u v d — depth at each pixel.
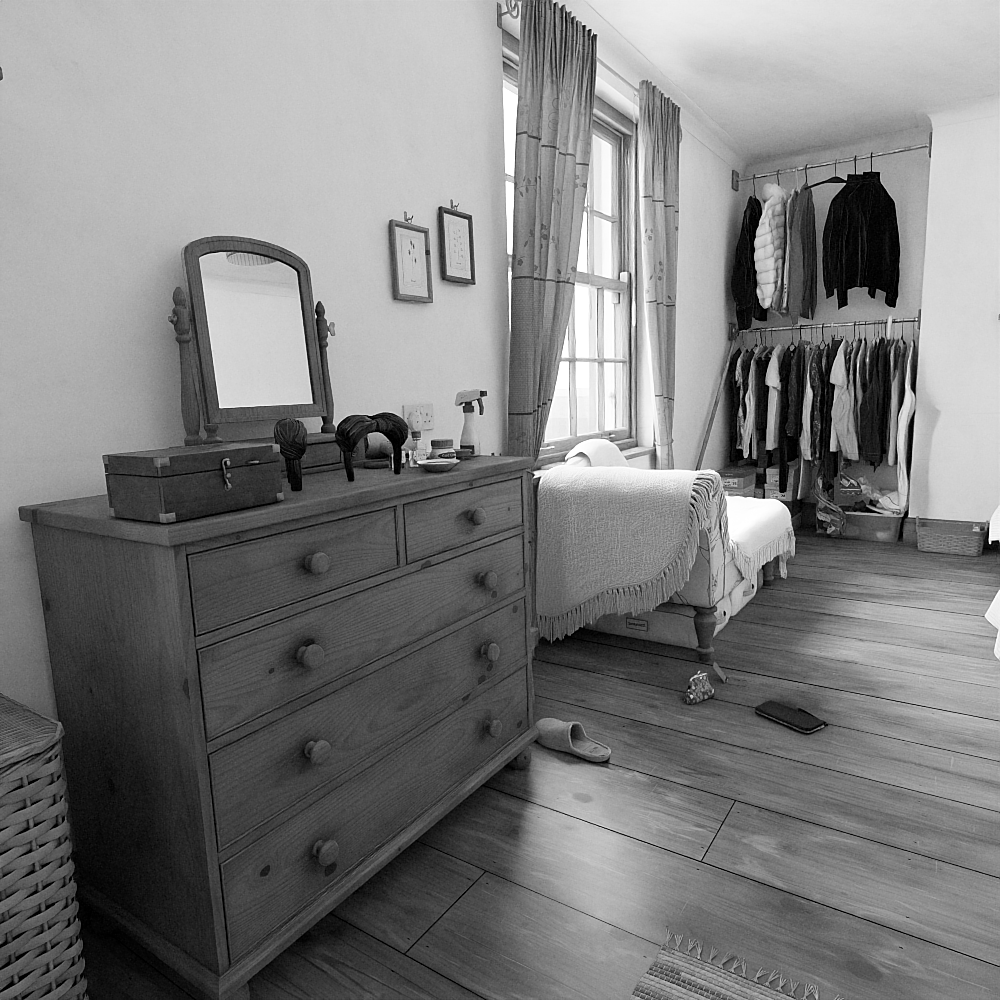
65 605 1.310
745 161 4.990
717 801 1.856
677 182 3.704
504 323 2.677
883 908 1.467
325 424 1.855
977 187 4.124
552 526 2.848
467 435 1.963
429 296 2.271
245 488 1.204
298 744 1.314
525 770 2.033
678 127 3.641
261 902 1.266
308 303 1.780
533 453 2.703
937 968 1.316
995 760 2.007
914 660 2.717
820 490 4.714
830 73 3.611
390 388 2.180
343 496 1.346
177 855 1.217
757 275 4.748
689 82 3.666
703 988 1.282
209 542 1.130
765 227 4.656
